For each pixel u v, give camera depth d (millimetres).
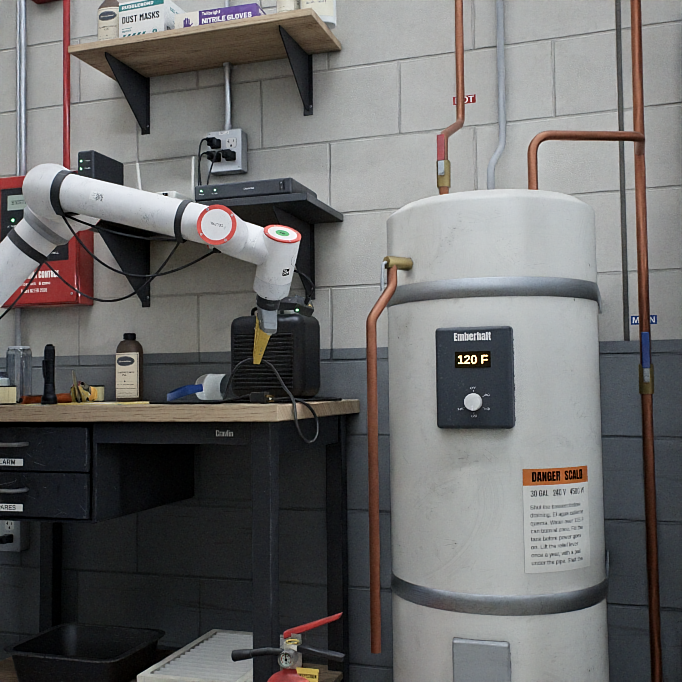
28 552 2612
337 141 2360
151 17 2350
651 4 2117
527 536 1653
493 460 1664
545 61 2192
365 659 2265
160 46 2329
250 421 1774
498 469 1661
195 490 2445
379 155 2320
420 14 2302
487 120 2232
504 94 2198
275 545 1798
